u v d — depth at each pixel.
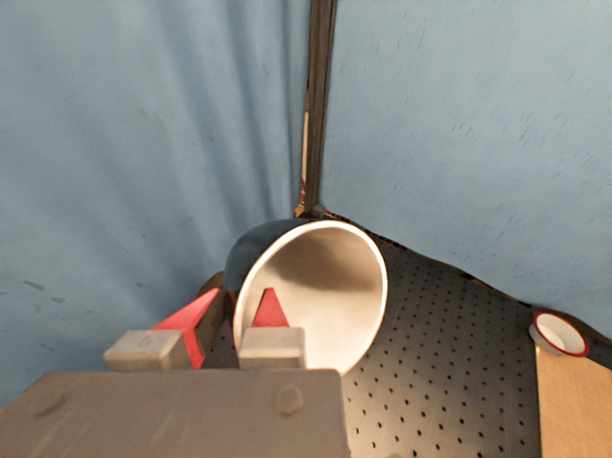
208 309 0.098
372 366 0.373
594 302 0.419
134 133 0.251
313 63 0.405
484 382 0.364
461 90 0.346
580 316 0.447
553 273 0.409
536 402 0.346
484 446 0.307
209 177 0.340
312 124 0.483
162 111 0.259
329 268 0.162
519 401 0.346
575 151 0.315
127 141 0.250
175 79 0.249
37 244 0.208
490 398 0.347
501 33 0.292
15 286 0.214
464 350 0.397
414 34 0.343
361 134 0.480
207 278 0.475
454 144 0.391
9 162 0.175
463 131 0.373
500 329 0.428
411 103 0.394
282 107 0.419
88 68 0.201
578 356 0.365
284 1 0.339
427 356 0.388
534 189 0.366
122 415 0.052
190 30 0.251
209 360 0.369
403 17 0.340
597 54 0.258
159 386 0.058
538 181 0.357
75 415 0.052
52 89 0.187
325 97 0.448
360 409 0.331
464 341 0.409
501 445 0.309
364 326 0.126
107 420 0.051
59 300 0.247
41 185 0.196
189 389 0.057
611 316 0.410
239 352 0.069
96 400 0.055
